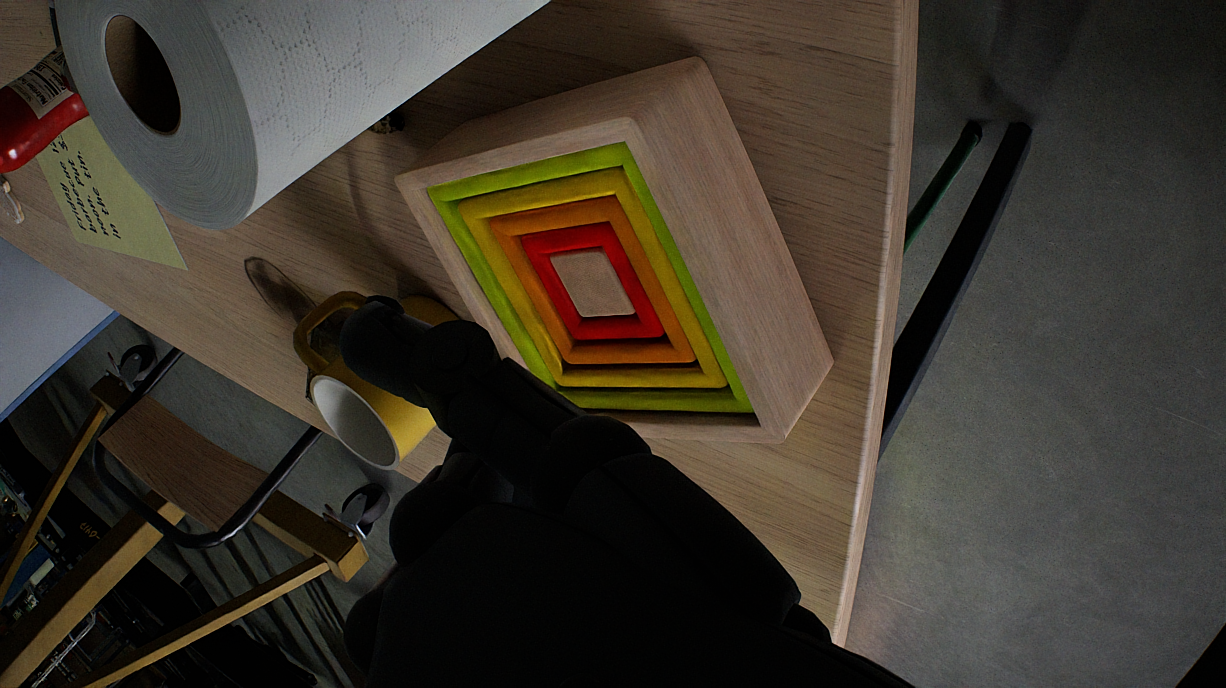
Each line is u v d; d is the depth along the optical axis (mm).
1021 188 1168
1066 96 1048
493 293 546
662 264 456
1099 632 1537
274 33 243
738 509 636
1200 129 938
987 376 1385
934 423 1507
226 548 4799
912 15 378
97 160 918
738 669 108
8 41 908
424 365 156
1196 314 1084
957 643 1806
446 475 154
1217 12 825
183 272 945
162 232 915
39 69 725
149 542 2902
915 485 1617
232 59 235
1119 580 1437
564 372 557
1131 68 963
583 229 480
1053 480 1416
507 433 146
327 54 260
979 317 1333
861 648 2012
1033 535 1511
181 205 302
